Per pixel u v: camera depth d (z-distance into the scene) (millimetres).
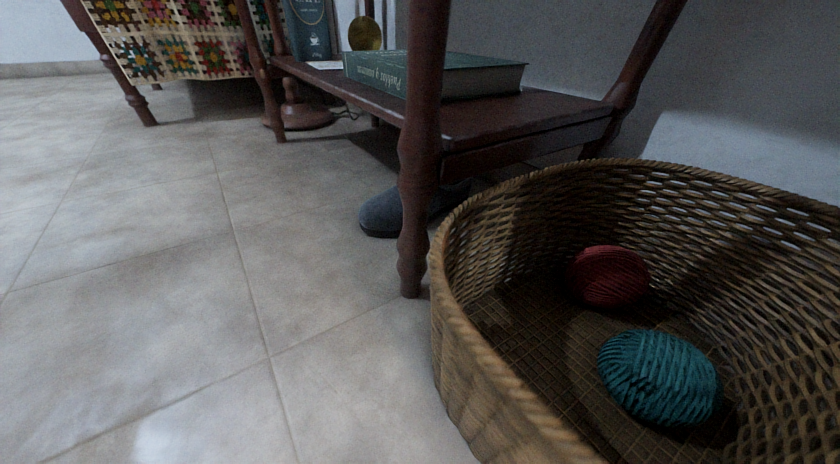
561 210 347
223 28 870
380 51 467
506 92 382
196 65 872
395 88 357
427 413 265
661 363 219
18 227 487
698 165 349
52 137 839
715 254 308
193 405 268
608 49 382
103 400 271
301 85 1512
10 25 1477
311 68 549
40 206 540
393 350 315
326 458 237
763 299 281
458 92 348
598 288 316
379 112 328
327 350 314
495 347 315
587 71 412
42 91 1325
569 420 259
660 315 353
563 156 488
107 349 312
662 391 214
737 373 289
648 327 339
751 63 288
